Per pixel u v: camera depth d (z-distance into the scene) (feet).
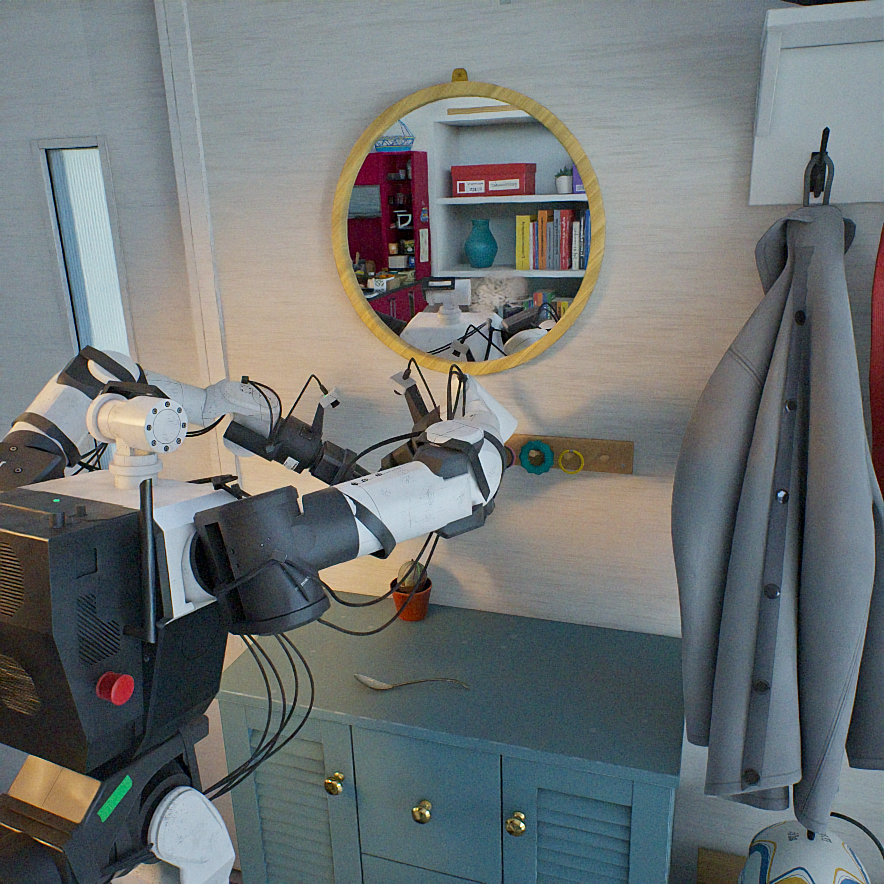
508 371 4.874
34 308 6.025
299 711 4.492
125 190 5.474
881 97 3.806
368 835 4.655
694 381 4.538
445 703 4.448
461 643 5.025
